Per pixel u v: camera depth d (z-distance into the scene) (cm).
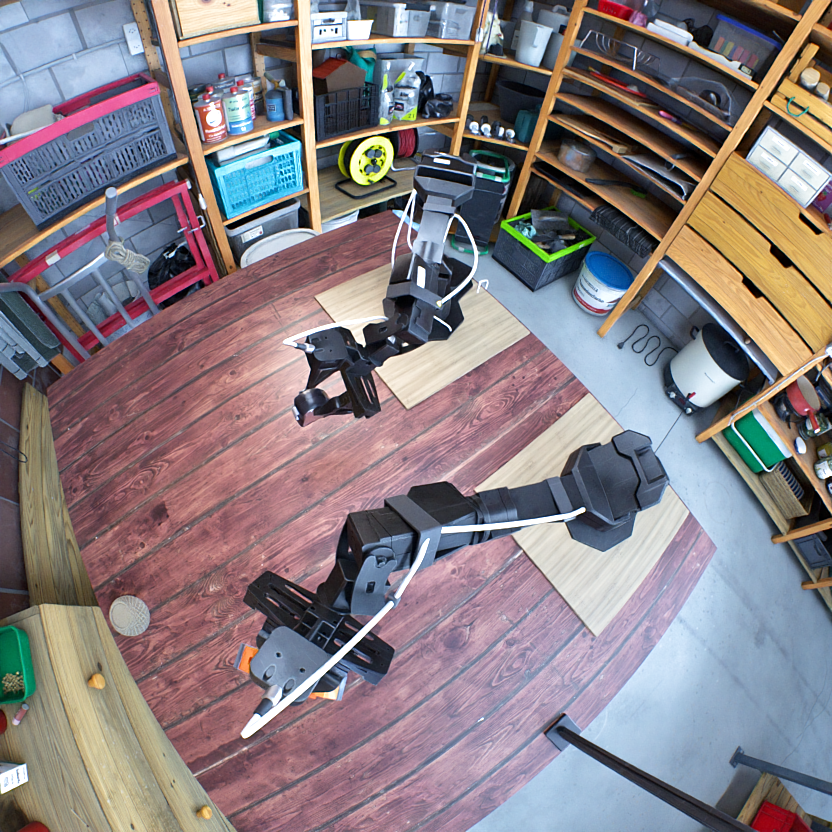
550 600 67.3
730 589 137.5
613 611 66.1
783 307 101.9
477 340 93.1
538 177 195.1
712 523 153.3
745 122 75.6
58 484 103.8
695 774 94.6
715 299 128.0
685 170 106.6
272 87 121.9
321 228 157.3
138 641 53.4
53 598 76.8
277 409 79.7
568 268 215.0
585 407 87.8
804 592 137.2
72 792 30.0
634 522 75.5
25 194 59.6
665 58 104.7
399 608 64.4
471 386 87.7
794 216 80.4
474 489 75.7
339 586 28.9
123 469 68.6
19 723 32.9
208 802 52.7
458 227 205.9
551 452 81.2
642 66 115.8
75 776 31.7
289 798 44.3
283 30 100.2
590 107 123.7
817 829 60.0
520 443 82.4
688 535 75.9
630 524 74.3
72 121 55.9
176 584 60.3
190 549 63.9
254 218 145.7
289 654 22.1
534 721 55.7
